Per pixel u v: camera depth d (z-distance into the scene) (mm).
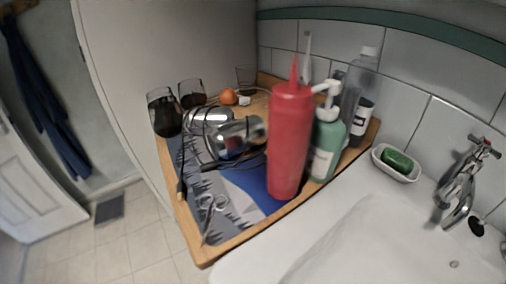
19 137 455
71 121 808
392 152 283
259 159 336
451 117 200
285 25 460
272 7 479
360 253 281
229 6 480
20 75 386
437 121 227
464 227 158
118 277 680
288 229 220
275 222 237
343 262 271
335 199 254
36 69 469
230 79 636
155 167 627
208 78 583
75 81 728
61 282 511
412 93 255
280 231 219
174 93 538
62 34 540
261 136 332
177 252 876
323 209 242
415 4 182
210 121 364
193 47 495
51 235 752
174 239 944
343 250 286
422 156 272
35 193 605
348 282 240
